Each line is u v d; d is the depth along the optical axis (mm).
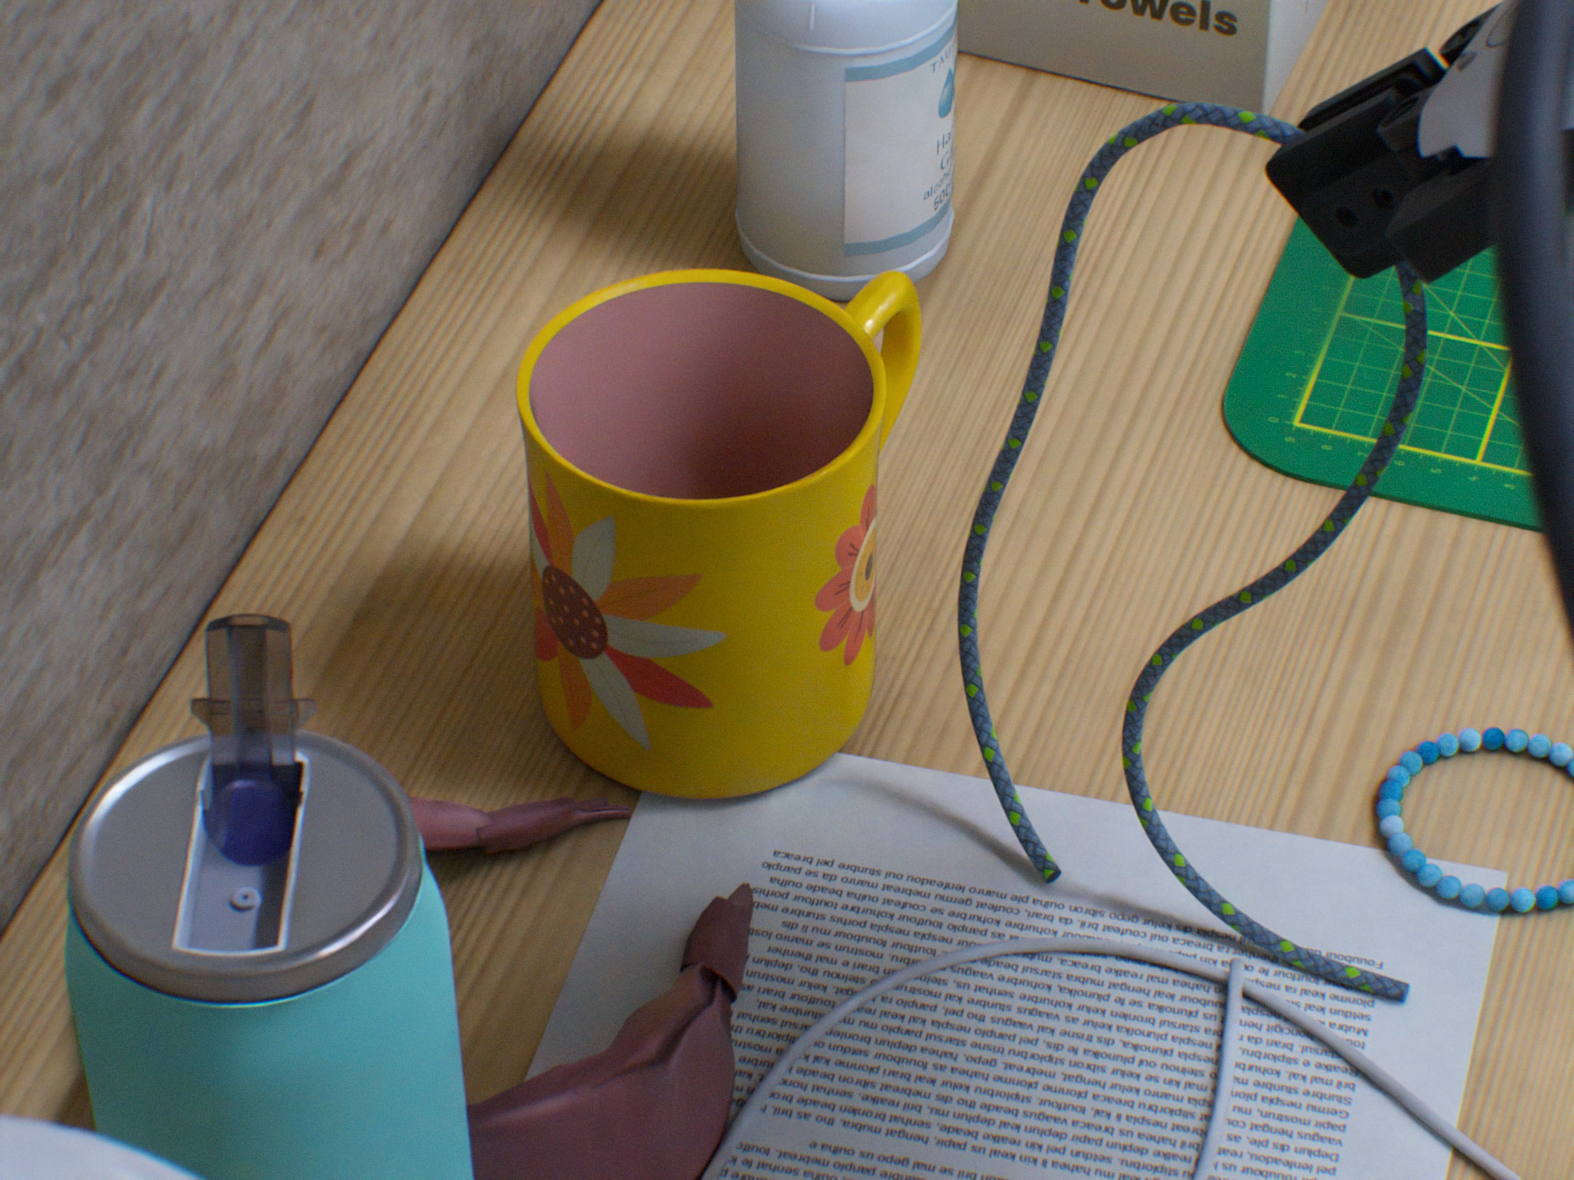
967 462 1182
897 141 1198
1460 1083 1017
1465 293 1234
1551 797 1088
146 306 1064
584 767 1094
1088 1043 1026
